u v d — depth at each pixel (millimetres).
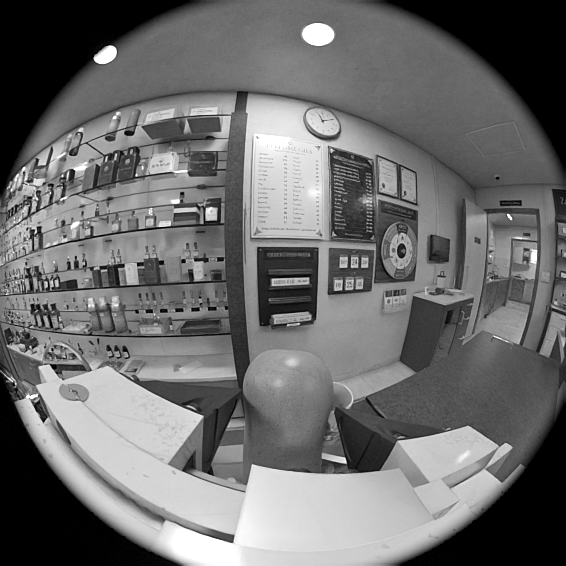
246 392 88
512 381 259
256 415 78
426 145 1274
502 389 258
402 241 1422
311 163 1107
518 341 1430
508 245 2863
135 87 483
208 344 1177
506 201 1284
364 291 1429
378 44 340
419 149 1361
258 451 67
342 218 1249
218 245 1077
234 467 279
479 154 986
